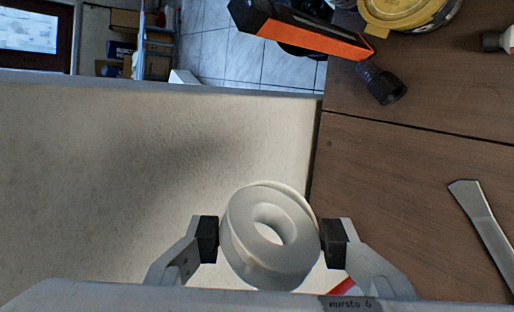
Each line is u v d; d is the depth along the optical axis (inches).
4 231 9.56
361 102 17.13
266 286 4.61
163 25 104.72
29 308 3.60
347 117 17.86
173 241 14.05
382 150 15.98
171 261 4.51
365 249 4.45
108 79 17.52
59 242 10.71
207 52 84.98
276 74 60.02
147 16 106.38
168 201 13.57
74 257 11.12
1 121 9.15
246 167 16.73
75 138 10.61
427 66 14.32
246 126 16.31
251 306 3.41
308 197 21.49
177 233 14.14
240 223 4.97
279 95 19.91
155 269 4.37
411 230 14.59
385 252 15.60
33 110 9.66
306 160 20.69
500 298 11.74
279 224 5.74
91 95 10.78
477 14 12.77
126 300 3.62
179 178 13.81
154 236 13.32
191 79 87.73
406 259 14.72
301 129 19.81
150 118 12.44
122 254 12.40
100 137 11.19
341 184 18.00
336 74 18.65
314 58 51.33
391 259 15.33
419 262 14.23
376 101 16.38
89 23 111.13
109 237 11.93
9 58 99.40
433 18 12.33
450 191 13.30
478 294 12.32
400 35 15.45
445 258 13.35
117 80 17.43
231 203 5.35
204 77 85.97
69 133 10.46
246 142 16.47
